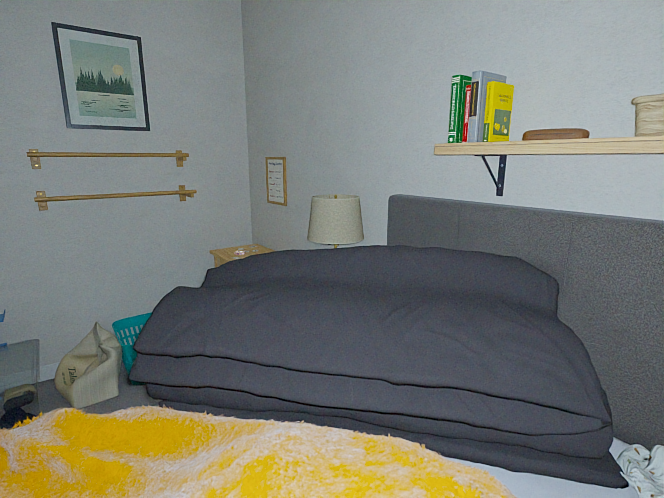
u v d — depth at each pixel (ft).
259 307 3.199
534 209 3.629
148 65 7.430
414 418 2.752
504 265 3.423
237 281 3.968
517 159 3.975
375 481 1.834
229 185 8.840
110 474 2.498
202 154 8.348
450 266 3.537
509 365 2.610
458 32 4.311
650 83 3.052
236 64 8.441
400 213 4.920
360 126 5.797
